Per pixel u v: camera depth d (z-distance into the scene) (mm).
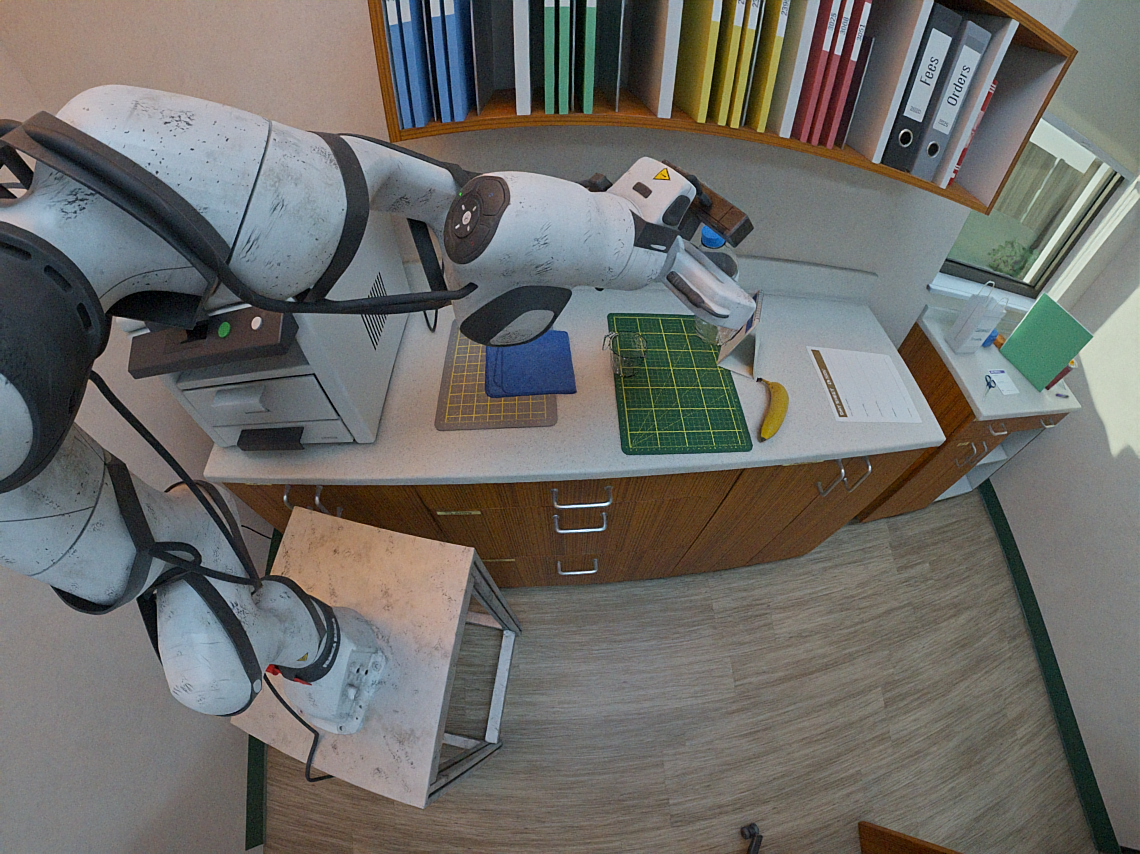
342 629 507
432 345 873
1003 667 1075
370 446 723
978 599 1294
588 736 1137
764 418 777
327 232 193
